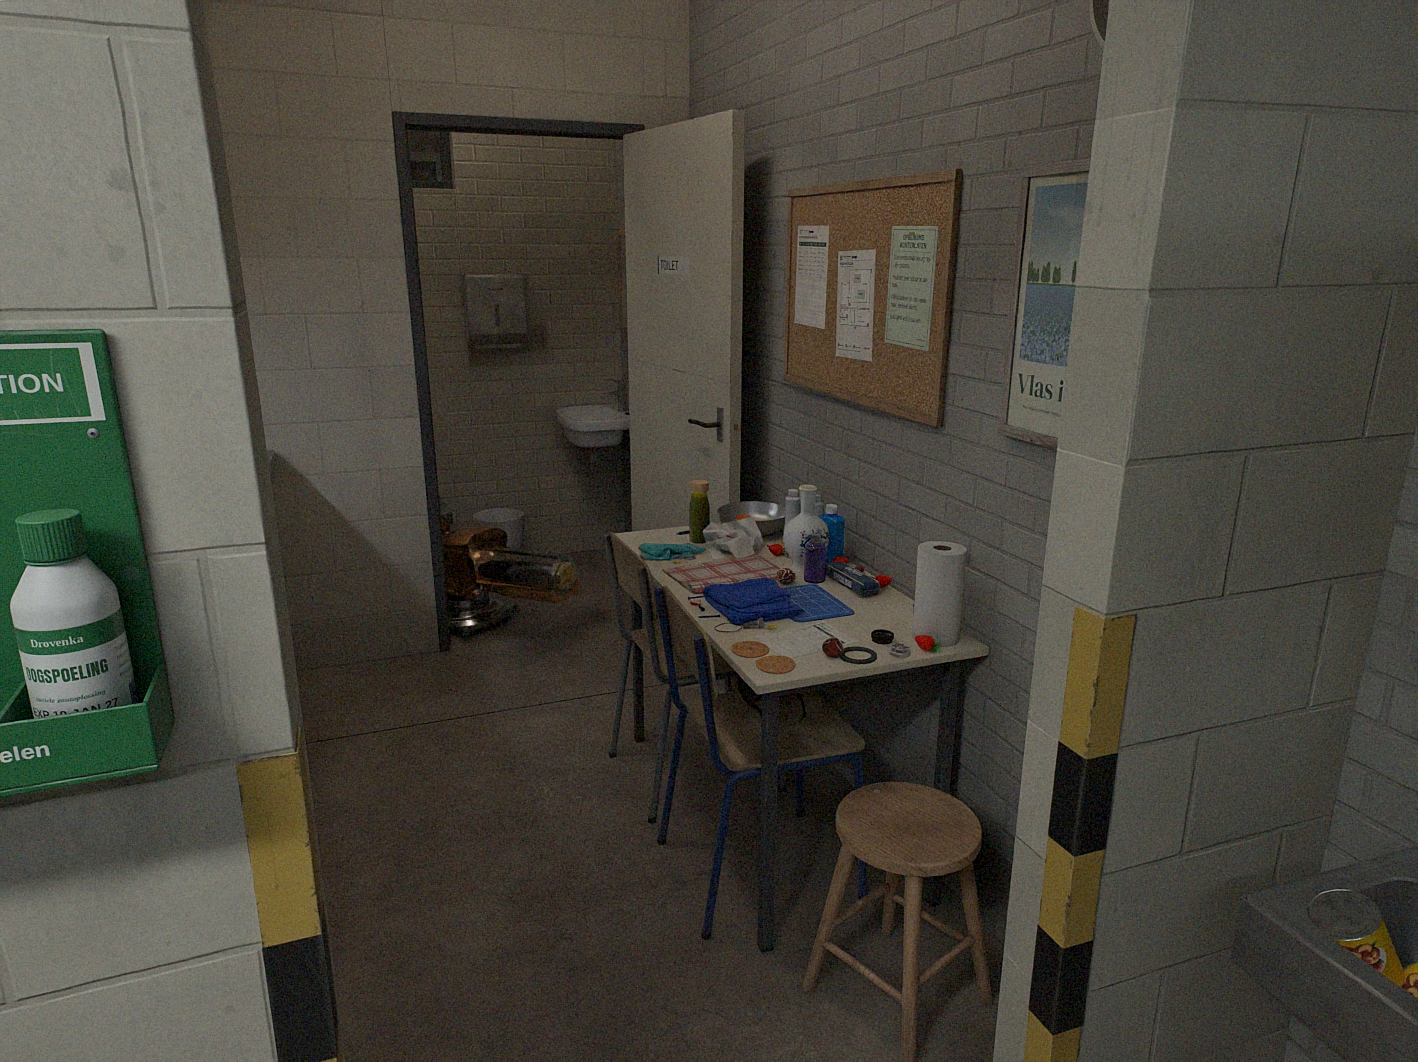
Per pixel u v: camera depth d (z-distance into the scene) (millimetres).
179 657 831
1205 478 1206
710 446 3410
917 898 1948
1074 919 1342
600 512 5289
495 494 5052
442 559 3958
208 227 752
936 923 2209
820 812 2882
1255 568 1283
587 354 5024
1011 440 2120
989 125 2089
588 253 4885
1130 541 1191
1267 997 1564
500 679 3753
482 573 4067
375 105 3388
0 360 720
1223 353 1160
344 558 3770
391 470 3743
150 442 778
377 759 3175
